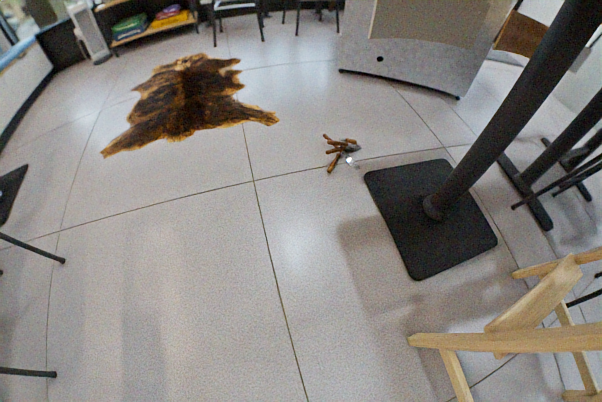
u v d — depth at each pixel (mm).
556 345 186
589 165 418
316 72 1161
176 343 534
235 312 582
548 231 690
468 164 508
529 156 906
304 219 718
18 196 775
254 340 548
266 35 1465
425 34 536
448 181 597
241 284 619
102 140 927
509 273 616
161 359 510
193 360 516
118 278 613
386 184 766
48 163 874
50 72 1435
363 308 587
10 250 633
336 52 1309
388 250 667
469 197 746
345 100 1027
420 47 919
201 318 571
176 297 595
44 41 1241
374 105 1015
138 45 1565
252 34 1485
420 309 579
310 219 718
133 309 571
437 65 969
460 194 585
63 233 682
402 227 687
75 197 763
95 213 726
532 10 1652
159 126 949
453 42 553
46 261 623
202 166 824
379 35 516
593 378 304
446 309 575
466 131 959
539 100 294
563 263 372
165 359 511
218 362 517
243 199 753
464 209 720
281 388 490
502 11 626
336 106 1000
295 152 853
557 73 239
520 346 240
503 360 484
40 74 1281
